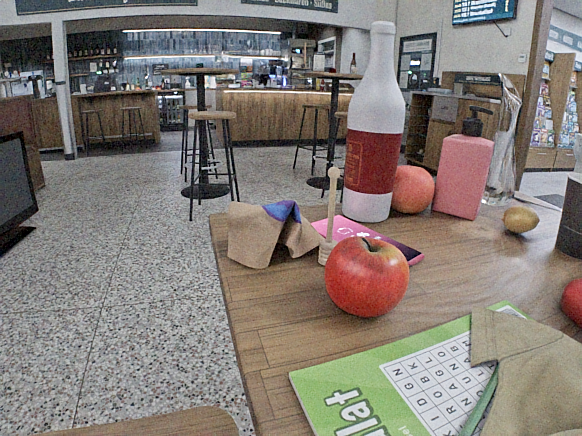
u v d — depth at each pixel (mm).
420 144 4187
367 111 405
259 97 4829
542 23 2496
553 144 4361
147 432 409
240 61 7074
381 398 186
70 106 3931
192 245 1932
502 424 154
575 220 354
